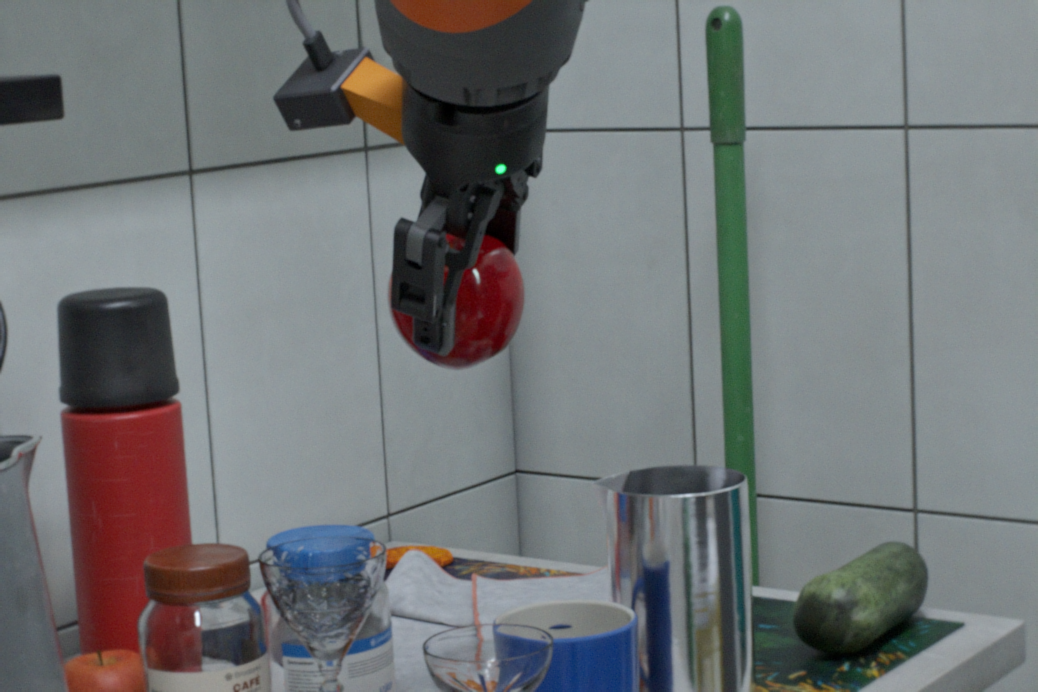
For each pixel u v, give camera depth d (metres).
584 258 1.876
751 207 1.773
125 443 1.353
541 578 1.645
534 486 1.945
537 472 1.944
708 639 1.276
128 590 1.367
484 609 1.555
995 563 1.697
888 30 1.678
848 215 1.723
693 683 1.278
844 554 1.774
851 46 1.698
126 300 1.348
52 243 1.497
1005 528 1.688
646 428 1.866
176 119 1.586
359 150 1.759
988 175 1.650
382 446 1.797
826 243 1.739
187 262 1.604
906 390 1.718
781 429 1.789
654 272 1.837
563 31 1.059
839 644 1.409
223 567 1.226
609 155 1.844
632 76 1.819
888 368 1.724
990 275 1.662
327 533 1.328
